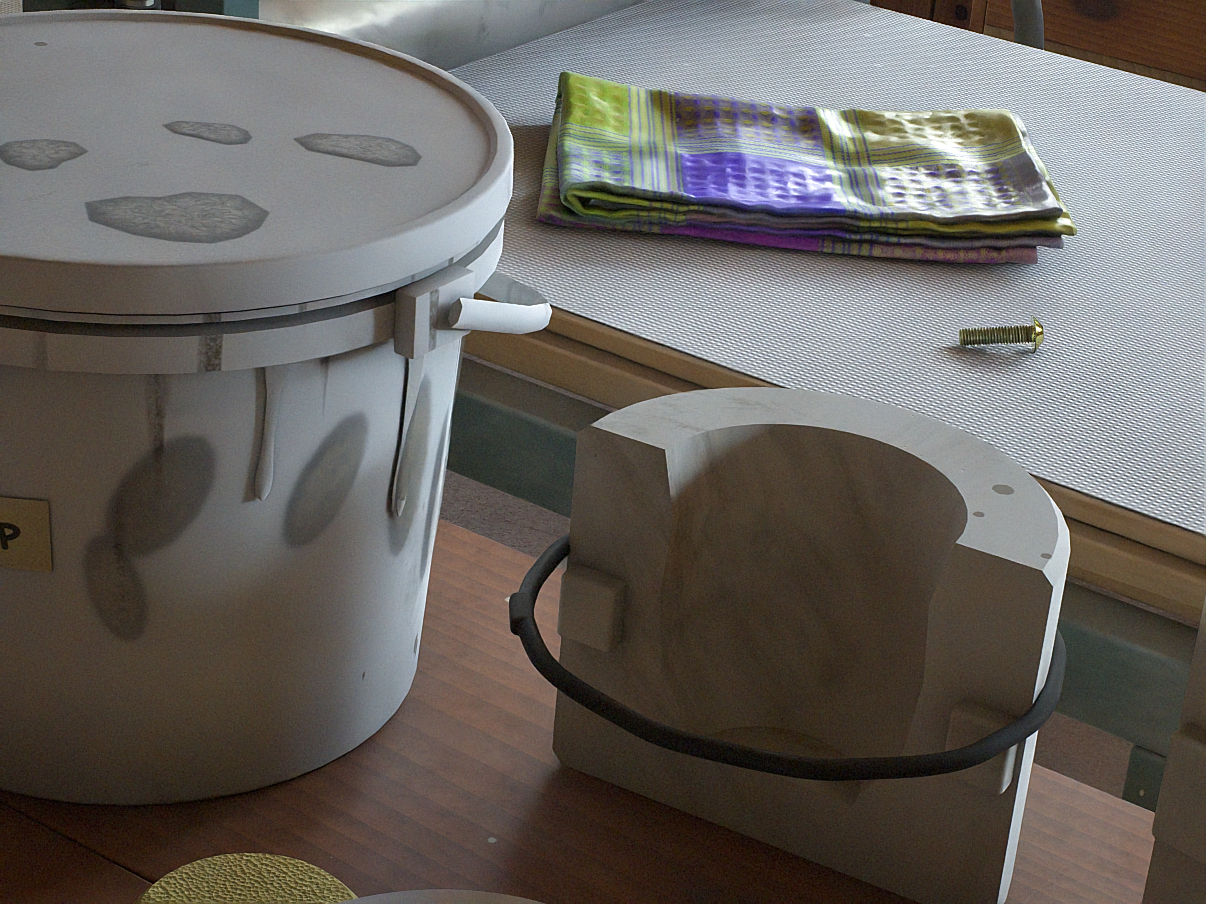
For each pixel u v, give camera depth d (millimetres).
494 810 800
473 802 803
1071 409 1024
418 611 839
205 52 853
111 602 745
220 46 859
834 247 1147
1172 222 1223
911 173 1217
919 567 771
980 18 2773
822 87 1366
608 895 765
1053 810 824
